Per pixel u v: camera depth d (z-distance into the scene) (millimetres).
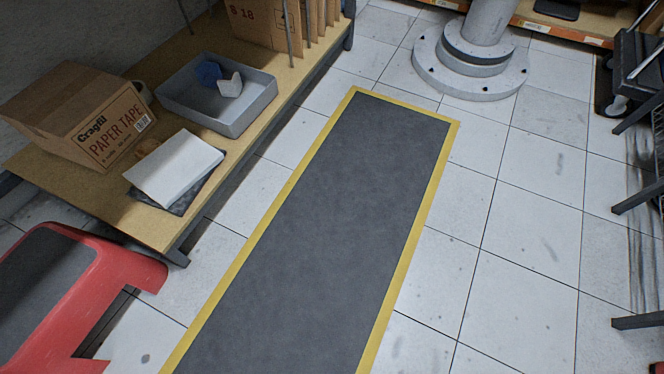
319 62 1171
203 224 965
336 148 1128
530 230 978
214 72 1052
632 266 923
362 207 1002
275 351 779
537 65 1418
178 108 951
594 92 1327
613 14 1468
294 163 1095
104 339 790
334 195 1024
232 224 967
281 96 1046
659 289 888
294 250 921
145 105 913
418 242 949
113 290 718
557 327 828
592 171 1105
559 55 1460
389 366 772
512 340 809
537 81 1358
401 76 1355
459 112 1247
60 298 631
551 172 1099
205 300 845
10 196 943
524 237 964
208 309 830
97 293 682
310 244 932
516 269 910
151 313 825
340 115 1215
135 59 1143
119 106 835
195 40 1203
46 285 644
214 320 814
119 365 761
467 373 768
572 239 964
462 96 1271
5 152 897
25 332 597
